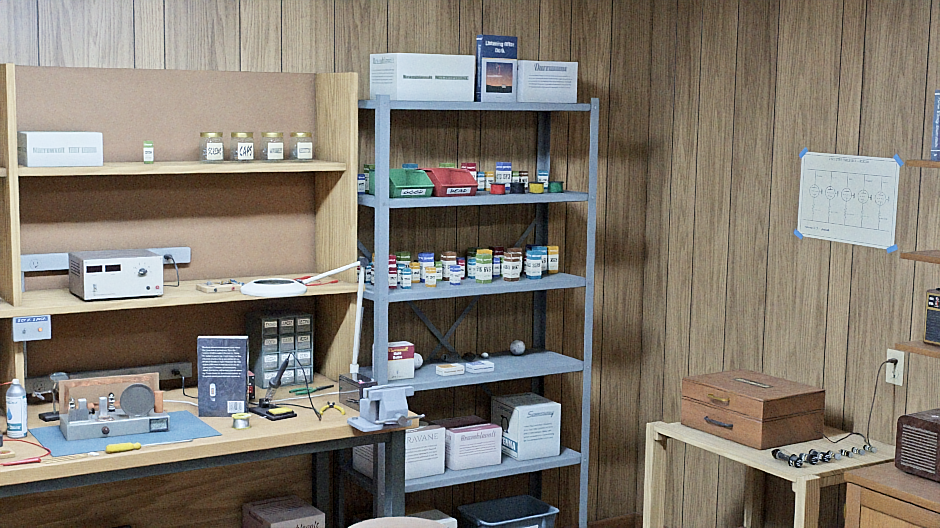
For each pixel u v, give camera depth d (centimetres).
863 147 420.4
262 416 382.8
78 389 365.4
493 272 465.1
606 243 511.6
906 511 359.1
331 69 439.2
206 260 421.0
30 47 386.2
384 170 415.0
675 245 505.6
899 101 406.7
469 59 433.2
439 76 428.3
